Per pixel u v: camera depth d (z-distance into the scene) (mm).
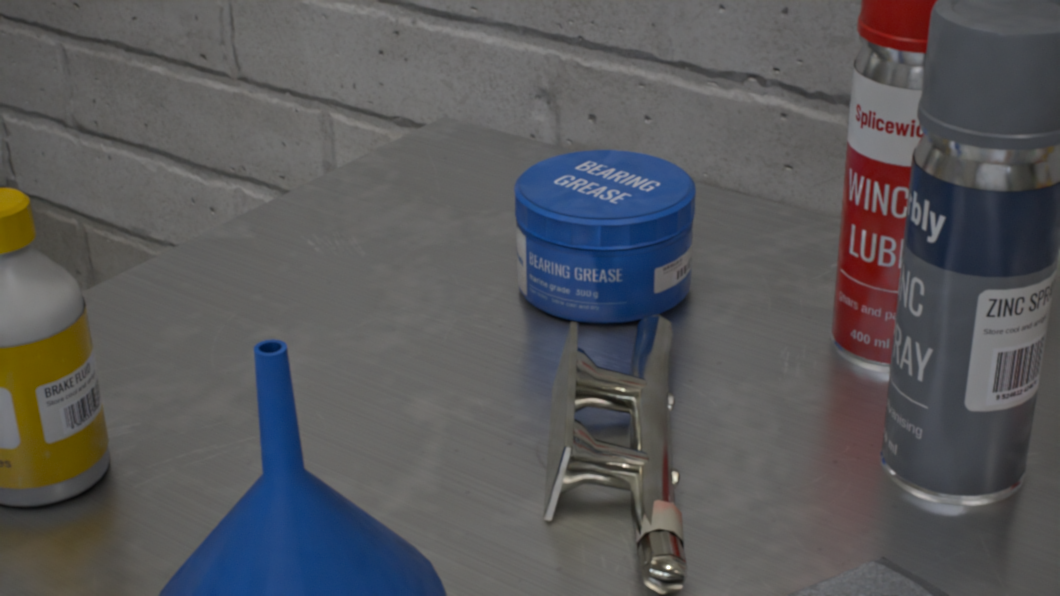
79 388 690
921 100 642
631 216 814
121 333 843
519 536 678
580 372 737
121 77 1326
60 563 666
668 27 982
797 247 922
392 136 1163
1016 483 699
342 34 1153
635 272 827
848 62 918
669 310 856
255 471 725
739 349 817
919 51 715
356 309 863
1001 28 597
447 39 1094
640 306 838
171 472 725
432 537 678
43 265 676
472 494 706
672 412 764
